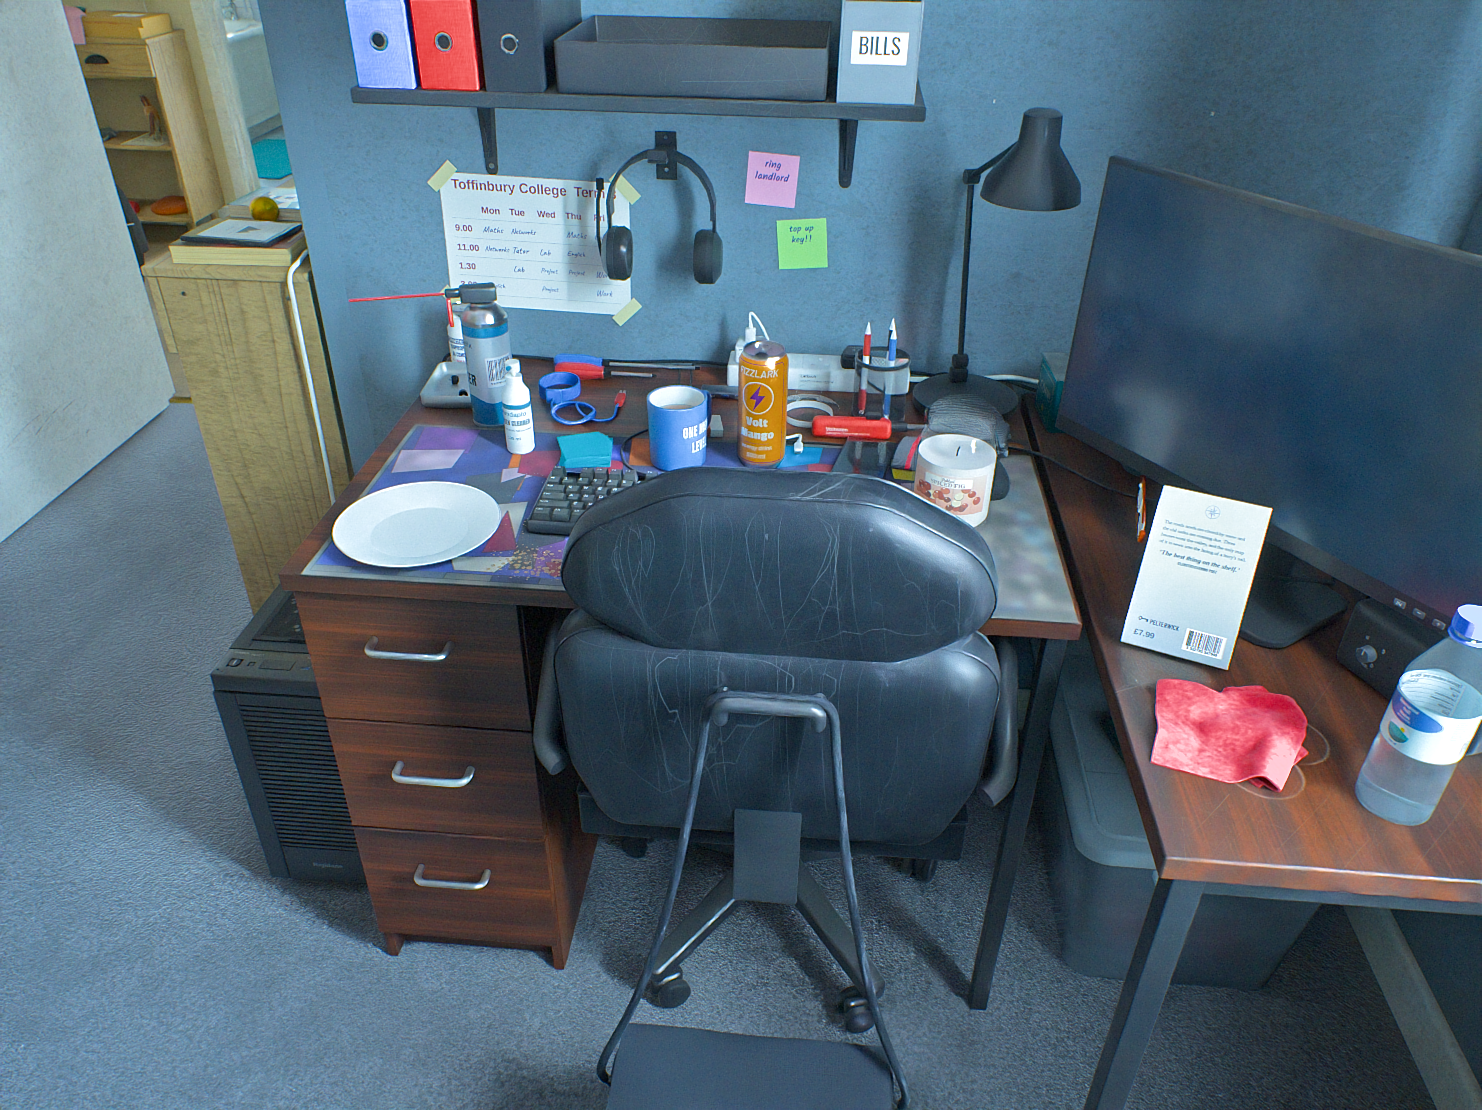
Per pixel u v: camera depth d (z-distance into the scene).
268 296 1.844
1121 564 1.366
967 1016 1.642
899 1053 1.591
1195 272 1.196
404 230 1.751
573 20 1.504
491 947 1.733
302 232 1.899
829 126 1.609
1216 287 1.178
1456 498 1.020
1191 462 1.265
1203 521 1.194
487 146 1.662
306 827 1.730
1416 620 1.084
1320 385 1.106
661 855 1.895
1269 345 1.143
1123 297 1.288
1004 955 1.734
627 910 1.796
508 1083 1.545
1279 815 1.014
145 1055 1.573
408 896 1.614
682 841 1.216
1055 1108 1.525
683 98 1.355
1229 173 1.596
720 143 1.636
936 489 1.335
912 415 1.669
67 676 2.276
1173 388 1.260
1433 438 1.024
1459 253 0.965
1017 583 1.285
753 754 1.219
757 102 1.347
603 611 1.108
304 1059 1.571
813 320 1.772
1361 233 1.032
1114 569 1.356
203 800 1.989
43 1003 1.641
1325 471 1.125
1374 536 1.098
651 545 1.033
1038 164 1.352
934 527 1.023
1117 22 1.504
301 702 1.584
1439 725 0.939
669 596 1.077
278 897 1.810
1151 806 1.022
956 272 1.710
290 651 1.616
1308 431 1.130
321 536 1.358
